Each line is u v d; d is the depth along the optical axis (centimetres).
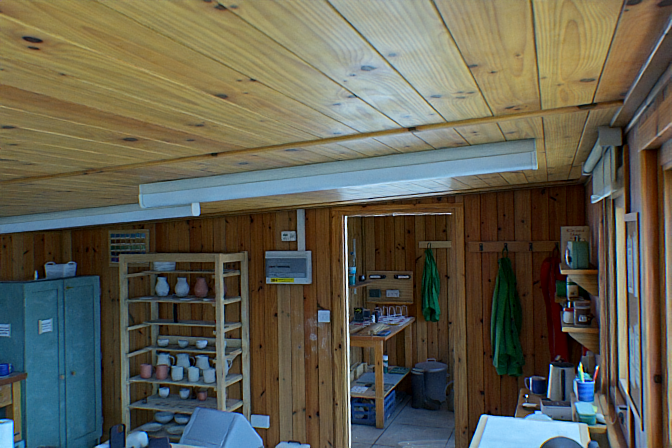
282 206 431.8
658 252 136.4
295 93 113.6
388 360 693.6
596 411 241.4
